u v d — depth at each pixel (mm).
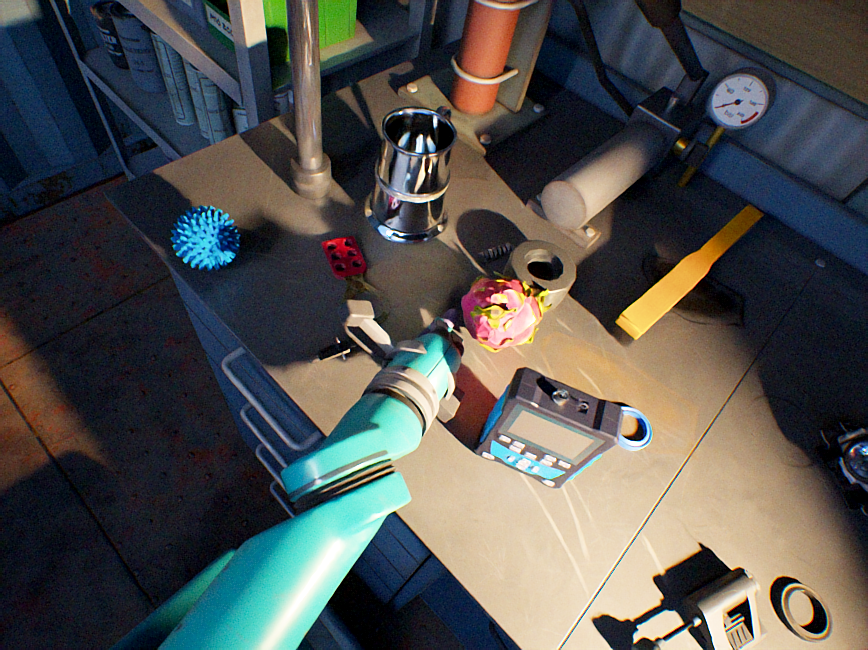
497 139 744
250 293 557
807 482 520
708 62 773
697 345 599
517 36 712
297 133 581
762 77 605
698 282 654
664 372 571
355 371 522
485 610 419
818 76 612
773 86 611
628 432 525
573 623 422
